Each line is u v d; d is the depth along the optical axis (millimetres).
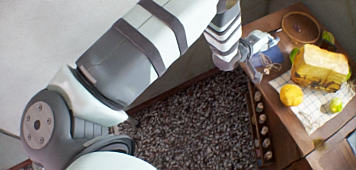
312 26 982
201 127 1631
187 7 303
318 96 833
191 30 327
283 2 1277
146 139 1638
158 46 296
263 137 1150
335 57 735
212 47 558
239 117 1628
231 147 1543
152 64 307
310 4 1071
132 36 296
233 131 1590
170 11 304
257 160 1225
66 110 275
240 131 1584
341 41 976
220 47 517
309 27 981
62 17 890
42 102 281
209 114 1666
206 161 1523
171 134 1634
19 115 1191
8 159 1462
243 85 1732
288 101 786
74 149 251
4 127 1194
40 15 828
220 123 1627
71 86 281
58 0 821
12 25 785
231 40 503
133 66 288
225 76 1782
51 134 263
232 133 1585
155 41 294
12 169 1571
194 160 1535
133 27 301
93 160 227
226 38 472
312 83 802
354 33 866
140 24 303
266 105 1156
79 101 272
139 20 305
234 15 423
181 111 1701
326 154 731
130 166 234
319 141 757
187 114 1685
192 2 305
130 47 294
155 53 295
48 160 255
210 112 1671
